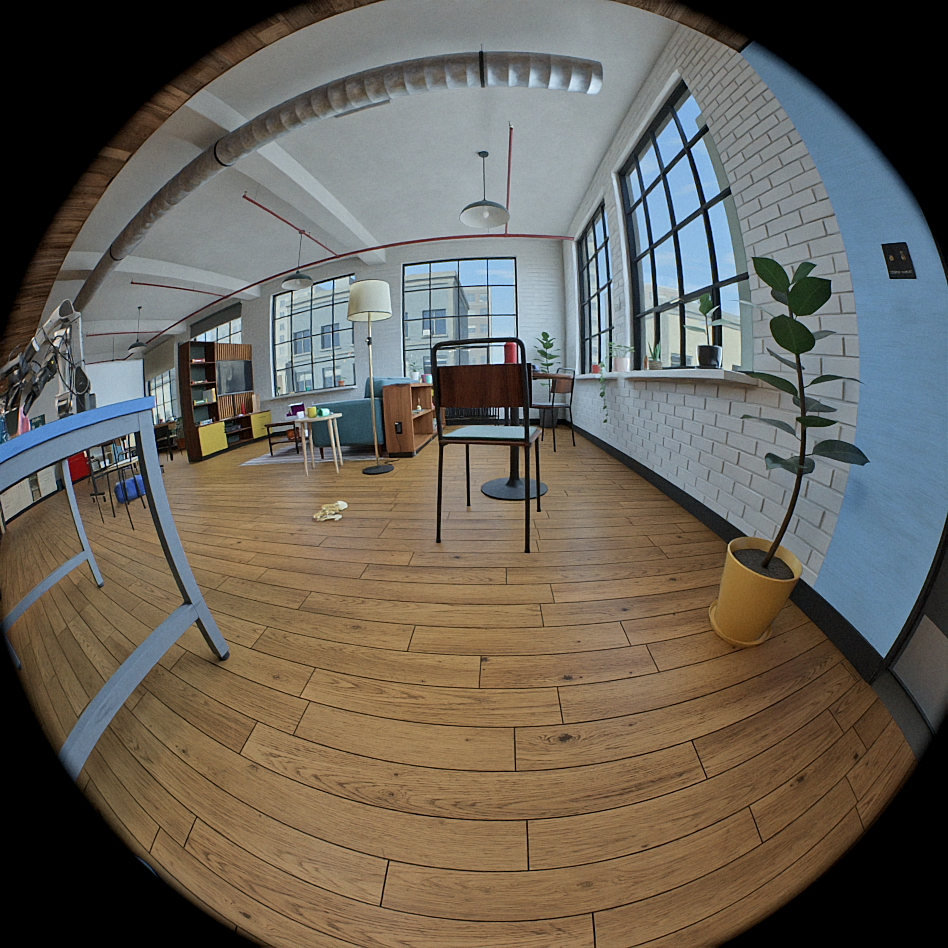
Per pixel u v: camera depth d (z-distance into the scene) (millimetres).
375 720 556
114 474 3269
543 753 488
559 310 4661
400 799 375
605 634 823
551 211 3241
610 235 2318
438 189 2673
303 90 630
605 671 691
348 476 2460
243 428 4563
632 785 378
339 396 5176
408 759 469
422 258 4408
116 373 1884
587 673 693
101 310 1678
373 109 1135
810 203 341
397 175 2258
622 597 980
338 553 1286
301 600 952
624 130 1316
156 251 1601
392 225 3472
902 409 280
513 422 1936
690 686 584
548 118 1407
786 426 598
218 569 1053
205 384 3582
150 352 4637
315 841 237
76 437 202
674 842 223
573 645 795
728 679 565
